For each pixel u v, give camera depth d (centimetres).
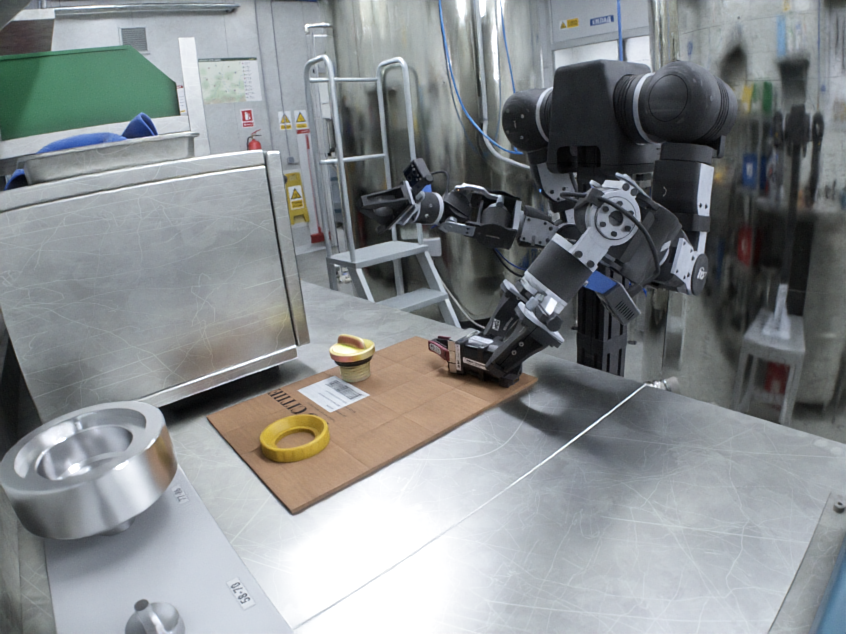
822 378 109.2
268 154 54.6
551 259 50.3
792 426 117.2
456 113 244.0
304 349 69.4
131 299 47.8
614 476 38.1
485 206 95.3
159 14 446.7
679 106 56.6
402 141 250.8
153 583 29.1
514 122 83.7
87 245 43.9
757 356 120.7
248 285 56.2
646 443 41.7
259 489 40.0
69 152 43.5
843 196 95.1
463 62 236.3
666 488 35.9
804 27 89.4
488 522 34.7
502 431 45.9
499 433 45.6
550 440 43.8
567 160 81.4
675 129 58.0
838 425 109.4
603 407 48.2
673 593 26.8
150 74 86.0
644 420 45.2
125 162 48.2
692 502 34.0
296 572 31.2
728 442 40.2
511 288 56.4
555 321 45.0
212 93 505.1
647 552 30.2
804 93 94.3
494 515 35.3
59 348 43.8
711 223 124.9
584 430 44.7
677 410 46.1
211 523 34.9
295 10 541.9
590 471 39.0
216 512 37.3
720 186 119.4
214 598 28.1
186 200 49.6
